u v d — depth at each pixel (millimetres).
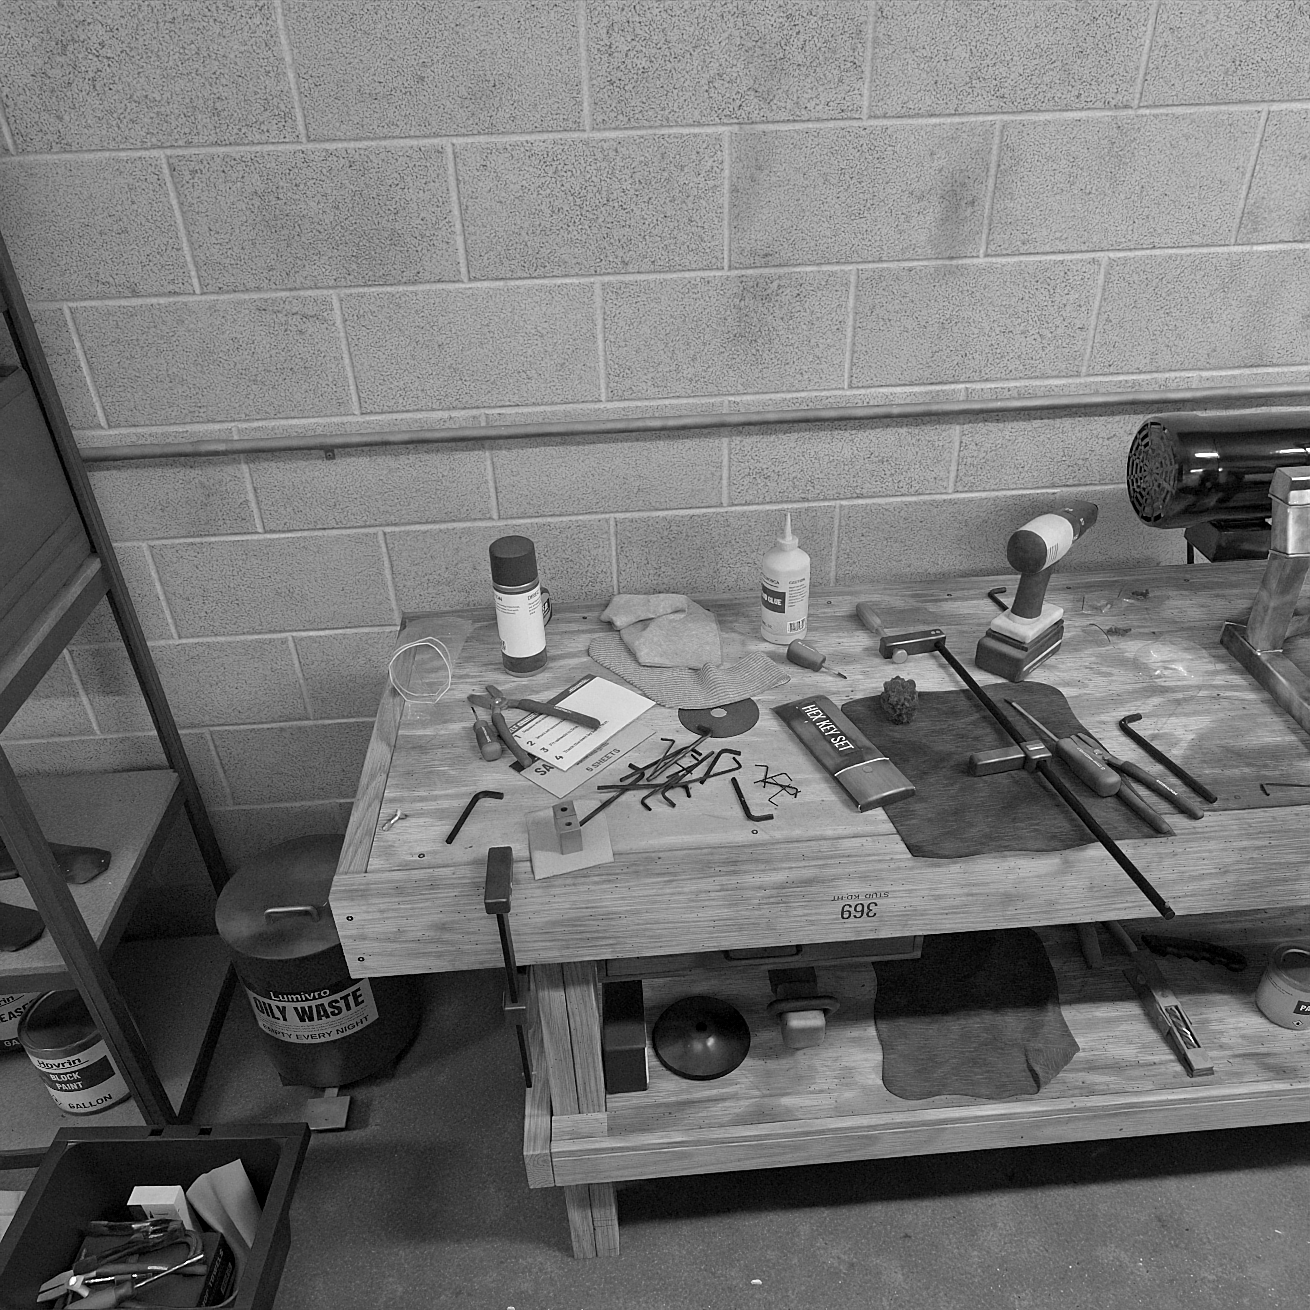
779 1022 1560
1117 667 1538
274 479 1778
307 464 1768
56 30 1411
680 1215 1792
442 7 1428
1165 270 1695
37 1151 1873
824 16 1467
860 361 1740
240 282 1603
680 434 1787
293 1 1413
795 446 1814
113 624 1906
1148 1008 1637
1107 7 1486
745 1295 1681
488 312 1653
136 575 1857
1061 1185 1816
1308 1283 1672
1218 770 1339
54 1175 1659
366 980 1875
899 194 1603
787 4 1455
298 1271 1733
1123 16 1494
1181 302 1725
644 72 1488
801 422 1760
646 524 1875
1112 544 1967
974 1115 1498
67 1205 1678
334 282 1613
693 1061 1568
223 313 1626
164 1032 2064
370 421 1736
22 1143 1874
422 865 1237
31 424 1571
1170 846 1252
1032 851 1228
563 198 1571
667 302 1665
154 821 1895
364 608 1926
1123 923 1785
